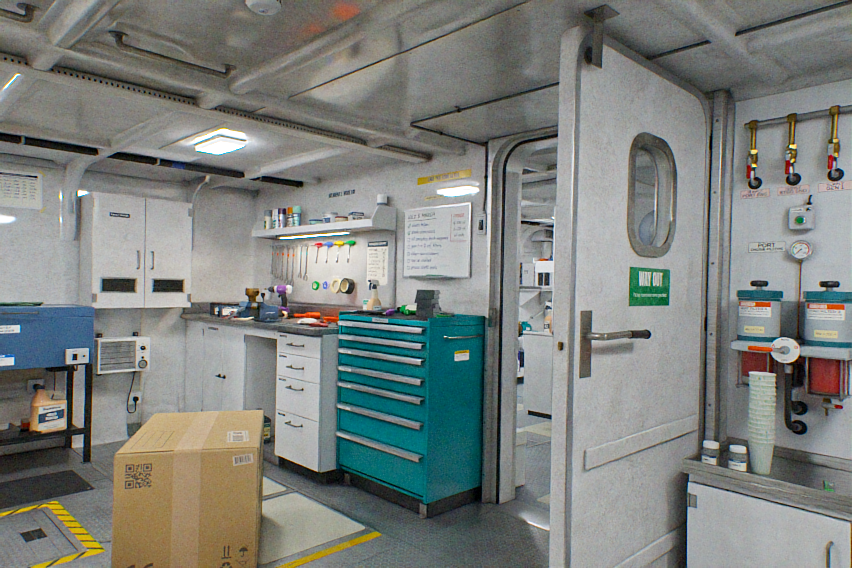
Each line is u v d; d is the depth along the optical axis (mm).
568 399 1712
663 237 2164
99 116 2937
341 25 1829
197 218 4791
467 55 2050
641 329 2023
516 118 2795
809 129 2179
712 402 2369
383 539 2726
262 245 5037
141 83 2428
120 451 2232
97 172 4240
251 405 4099
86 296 4096
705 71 2171
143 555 2229
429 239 3579
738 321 2206
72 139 3313
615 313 1899
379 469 3199
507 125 2918
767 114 2276
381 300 3880
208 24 1856
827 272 2134
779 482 1874
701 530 2051
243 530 2308
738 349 2178
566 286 1715
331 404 3468
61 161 4053
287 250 4646
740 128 2342
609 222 1861
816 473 2054
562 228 1726
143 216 4231
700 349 2365
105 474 3575
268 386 4185
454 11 1728
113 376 4388
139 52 1990
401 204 3776
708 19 1693
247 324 3932
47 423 3742
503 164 3176
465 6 1696
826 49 1973
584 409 1781
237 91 2391
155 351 4587
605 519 1877
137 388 4504
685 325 2268
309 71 2236
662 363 2139
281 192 4823
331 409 3468
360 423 3321
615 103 1869
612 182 1868
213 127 3069
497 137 3154
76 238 4203
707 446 2075
